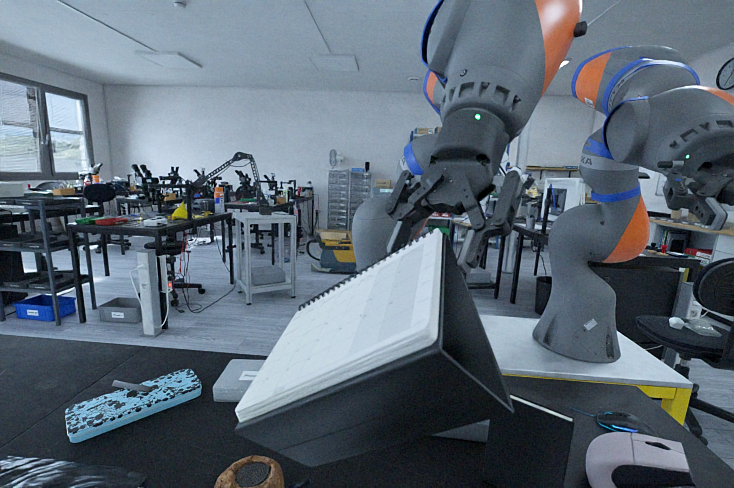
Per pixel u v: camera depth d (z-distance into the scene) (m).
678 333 1.663
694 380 2.120
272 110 6.233
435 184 0.369
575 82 0.884
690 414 1.624
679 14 2.959
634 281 2.178
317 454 0.320
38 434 0.538
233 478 0.439
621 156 0.579
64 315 2.629
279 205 4.397
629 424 0.584
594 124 5.812
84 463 0.488
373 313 0.280
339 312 0.333
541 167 6.008
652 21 3.104
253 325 2.620
